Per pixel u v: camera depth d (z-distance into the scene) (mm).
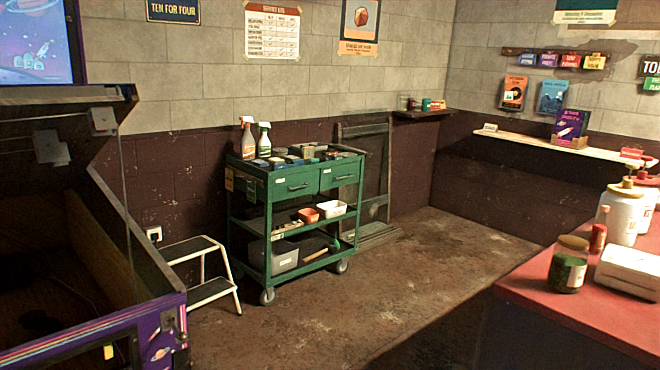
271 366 2162
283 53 2814
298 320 2534
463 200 4228
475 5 3815
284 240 2851
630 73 3061
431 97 4076
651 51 2953
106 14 2070
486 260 3409
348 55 3211
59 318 1585
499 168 3900
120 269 1515
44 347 933
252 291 2802
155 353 1127
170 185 2521
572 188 3471
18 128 1056
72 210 1957
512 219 3888
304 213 2822
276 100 2875
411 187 4245
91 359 1395
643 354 1005
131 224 1352
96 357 1405
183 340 1064
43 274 1863
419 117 4029
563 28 3329
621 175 3205
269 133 2907
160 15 2236
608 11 3097
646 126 3043
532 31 3500
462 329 2538
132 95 1096
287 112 2964
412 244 3615
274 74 2811
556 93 3415
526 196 3759
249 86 2707
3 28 1570
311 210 2825
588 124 3311
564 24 3319
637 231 1549
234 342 2319
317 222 2708
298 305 2680
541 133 3579
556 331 1148
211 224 2783
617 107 3153
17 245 1973
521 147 3721
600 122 3249
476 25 3839
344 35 3131
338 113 3299
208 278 2878
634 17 2991
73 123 1127
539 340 1187
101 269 1727
